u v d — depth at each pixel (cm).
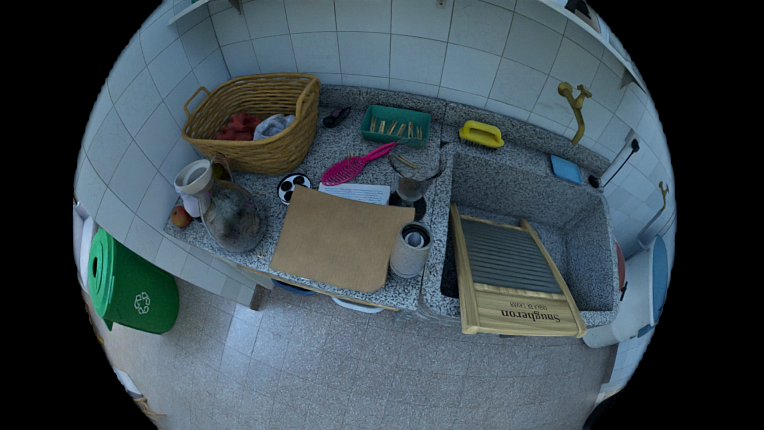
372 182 63.4
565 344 113.4
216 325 124.0
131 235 45.1
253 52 63.0
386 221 57.6
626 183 64.2
